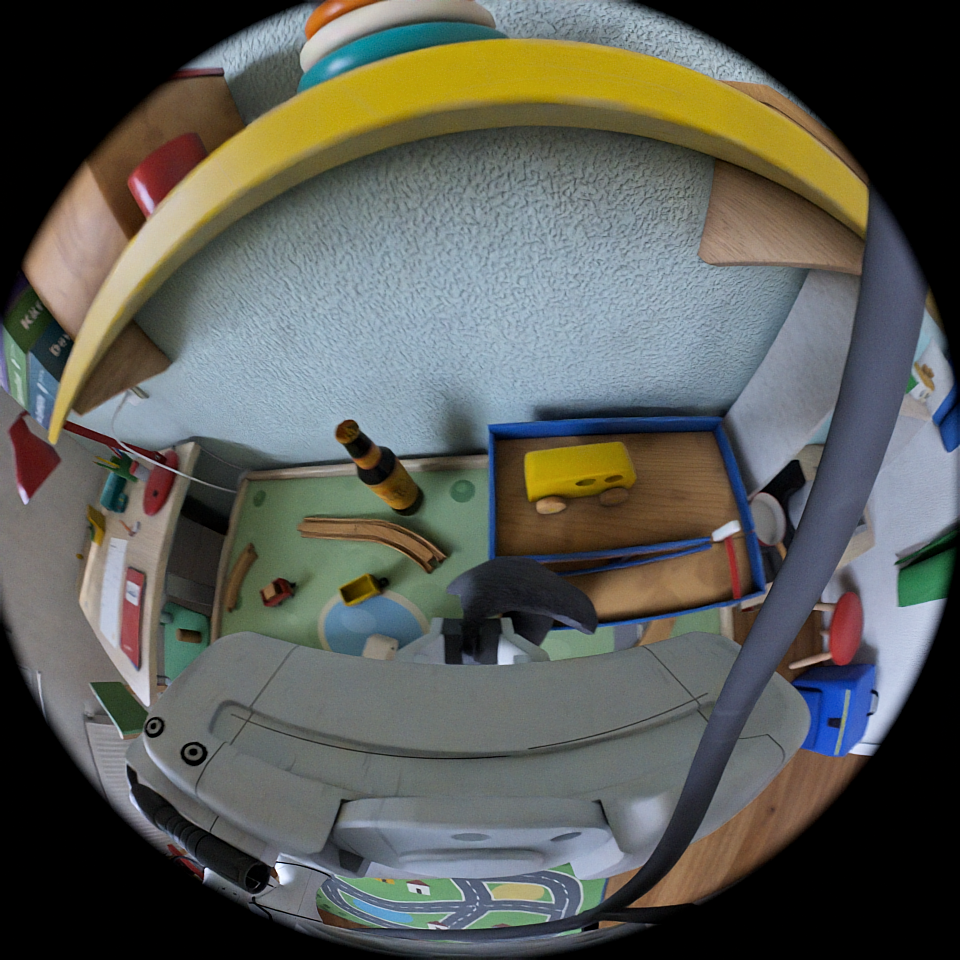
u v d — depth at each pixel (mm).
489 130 126
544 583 167
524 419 465
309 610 460
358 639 427
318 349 334
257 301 255
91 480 561
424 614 435
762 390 279
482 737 54
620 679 70
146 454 402
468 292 274
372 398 425
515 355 350
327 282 252
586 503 353
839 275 86
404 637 421
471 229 211
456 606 435
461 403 435
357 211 187
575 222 195
